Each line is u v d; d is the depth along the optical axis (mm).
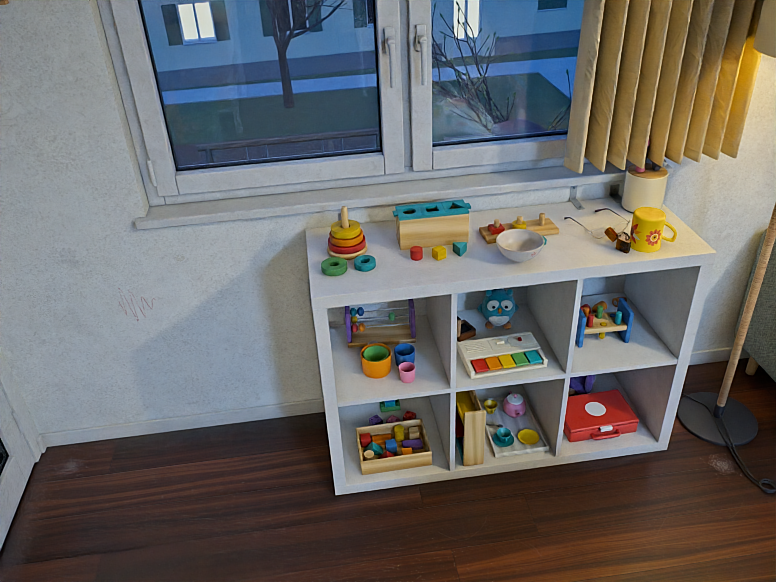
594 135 1969
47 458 2389
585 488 2168
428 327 2273
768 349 2350
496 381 2031
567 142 1964
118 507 2194
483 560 1969
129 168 1944
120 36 1796
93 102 1835
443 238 1962
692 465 2226
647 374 2284
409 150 2097
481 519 2088
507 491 2173
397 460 2194
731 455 2253
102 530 2121
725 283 2460
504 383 2032
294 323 2305
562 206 2148
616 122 1943
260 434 2438
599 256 1884
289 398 2478
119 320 2208
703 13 1767
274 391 2451
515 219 2090
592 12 1742
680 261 1873
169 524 2128
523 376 2044
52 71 1779
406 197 2075
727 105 1904
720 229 2330
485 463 2225
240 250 2131
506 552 1988
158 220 2010
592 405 2344
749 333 2446
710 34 1834
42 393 2322
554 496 2148
